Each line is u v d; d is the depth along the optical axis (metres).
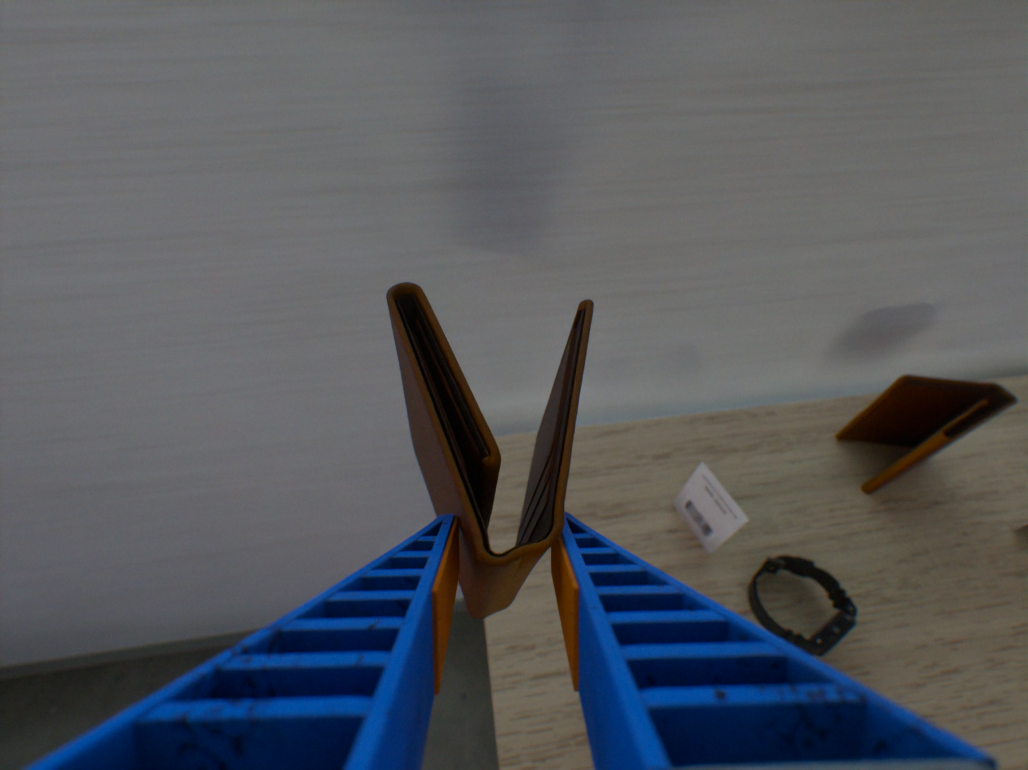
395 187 0.306
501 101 0.273
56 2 0.214
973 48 0.287
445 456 0.127
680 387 0.547
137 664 1.203
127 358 0.391
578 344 0.153
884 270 0.436
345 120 0.270
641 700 0.063
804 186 0.350
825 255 0.410
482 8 0.237
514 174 0.310
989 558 0.444
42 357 0.378
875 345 0.534
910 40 0.278
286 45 0.238
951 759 0.055
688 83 0.280
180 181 0.284
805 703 0.063
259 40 0.235
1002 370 0.625
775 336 0.494
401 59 0.250
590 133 0.296
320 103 0.261
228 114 0.259
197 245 0.319
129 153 0.268
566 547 0.117
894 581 0.431
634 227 0.358
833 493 0.477
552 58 0.260
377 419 0.513
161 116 0.255
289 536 0.732
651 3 0.246
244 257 0.331
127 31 0.225
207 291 0.350
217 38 0.232
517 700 0.374
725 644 0.076
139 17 0.222
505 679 0.382
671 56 0.267
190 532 0.671
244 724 0.061
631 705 0.062
